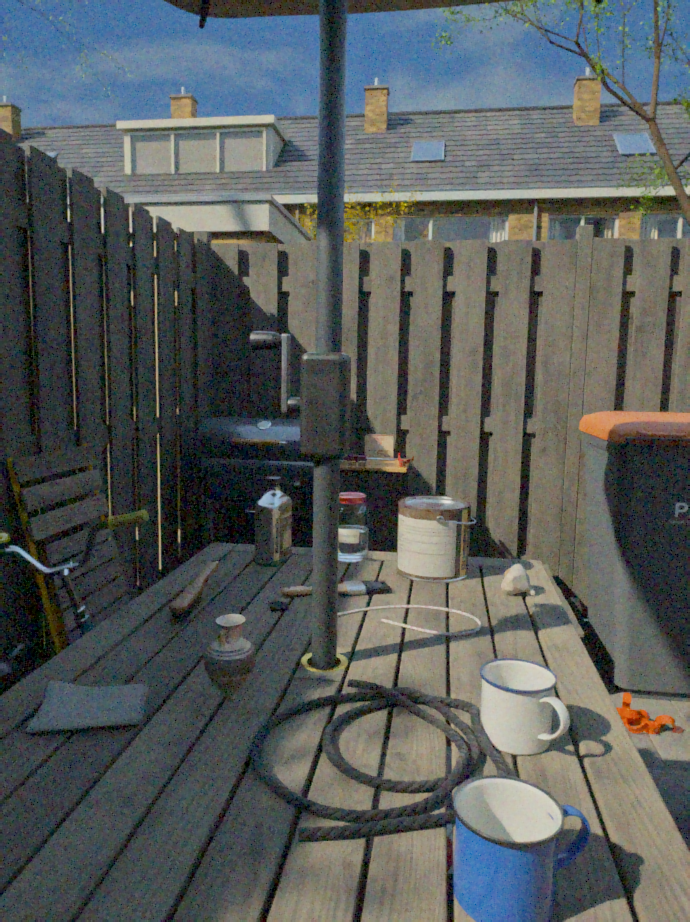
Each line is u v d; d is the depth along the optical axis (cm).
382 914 54.1
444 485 338.9
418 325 328.2
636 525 238.6
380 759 76.2
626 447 233.7
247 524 357.0
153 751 76.6
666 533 237.6
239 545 167.9
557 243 314.2
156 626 114.0
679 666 243.8
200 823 64.6
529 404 328.1
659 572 239.9
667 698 248.0
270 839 62.5
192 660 100.9
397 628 114.9
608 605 256.0
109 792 69.1
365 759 75.7
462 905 54.3
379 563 154.2
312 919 53.4
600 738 80.9
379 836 63.2
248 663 86.2
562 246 314.1
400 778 72.3
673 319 313.8
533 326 323.5
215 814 65.9
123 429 256.5
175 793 69.1
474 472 332.5
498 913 52.1
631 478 236.7
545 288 317.4
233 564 151.4
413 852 61.1
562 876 58.5
